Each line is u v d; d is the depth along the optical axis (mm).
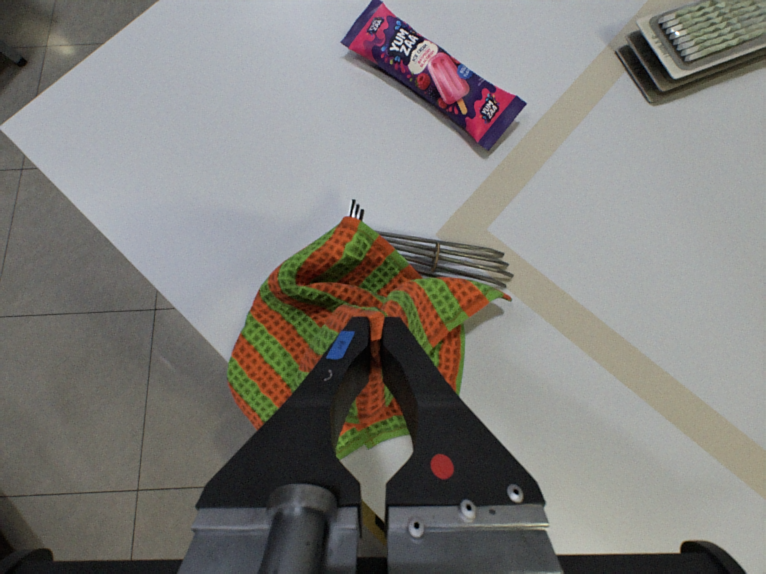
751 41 266
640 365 241
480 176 273
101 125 286
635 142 278
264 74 295
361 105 288
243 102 290
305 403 92
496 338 246
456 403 93
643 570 64
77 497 877
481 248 247
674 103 286
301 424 86
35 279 1001
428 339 198
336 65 297
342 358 110
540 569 60
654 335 245
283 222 266
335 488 71
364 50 278
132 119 287
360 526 76
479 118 260
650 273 255
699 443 230
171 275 258
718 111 284
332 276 224
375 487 226
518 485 72
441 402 93
